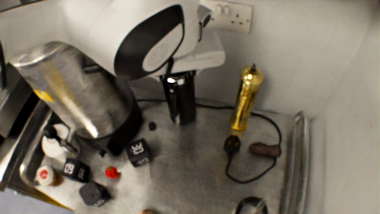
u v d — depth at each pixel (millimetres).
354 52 385
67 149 513
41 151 789
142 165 616
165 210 535
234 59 605
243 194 524
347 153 382
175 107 562
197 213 518
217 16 488
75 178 562
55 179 613
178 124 666
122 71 228
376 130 271
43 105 767
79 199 579
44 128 437
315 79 532
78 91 418
